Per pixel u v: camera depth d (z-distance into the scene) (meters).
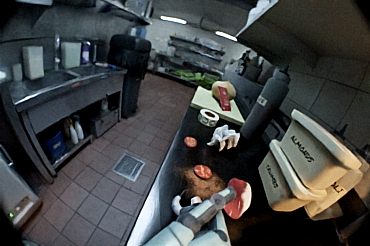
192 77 0.847
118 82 1.253
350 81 0.247
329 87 0.365
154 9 4.024
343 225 0.114
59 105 0.610
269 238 0.129
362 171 0.089
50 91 0.497
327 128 0.345
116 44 1.194
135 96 1.731
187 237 0.066
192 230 0.074
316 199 0.128
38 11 0.312
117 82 1.235
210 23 4.175
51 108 0.547
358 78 0.206
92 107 1.274
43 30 0.496
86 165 0.916
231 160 0.294
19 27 0.282
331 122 0.330
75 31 0.823
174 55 4.524
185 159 0.255
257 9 0.669
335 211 0.160
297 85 0.615
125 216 0.704
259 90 1.041
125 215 0.711
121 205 0.766
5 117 0.366
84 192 0.710
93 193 0.742
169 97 2.967
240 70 1.010
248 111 0.690
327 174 0.109
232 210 0.172
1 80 0.177
